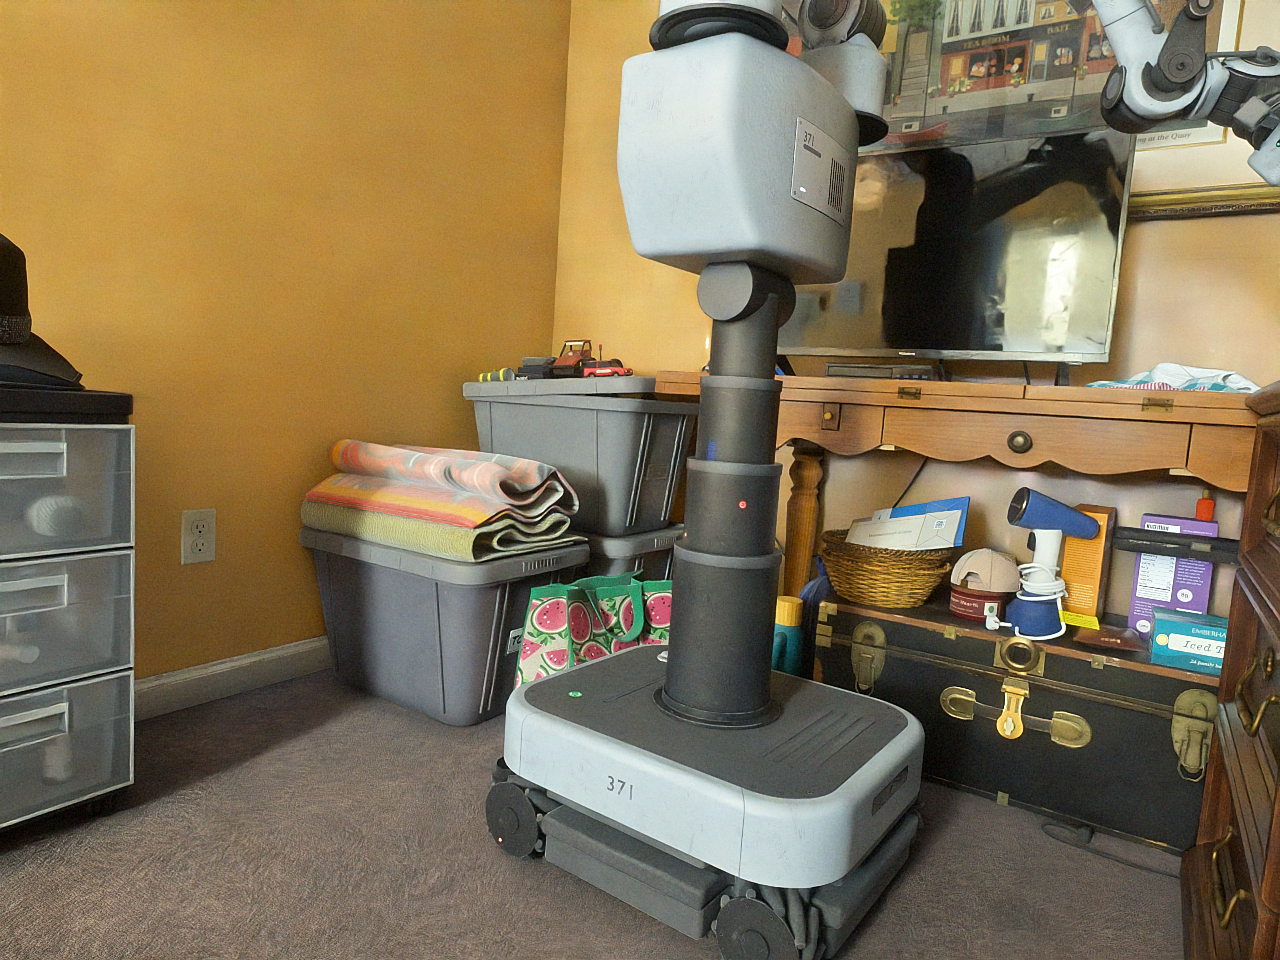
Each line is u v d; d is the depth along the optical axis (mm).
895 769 1079
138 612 1582
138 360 1531
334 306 1877
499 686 1701
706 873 1014
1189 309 1636
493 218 2278
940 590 1832
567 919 1069
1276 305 1559
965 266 1593
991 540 1864
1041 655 1428
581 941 1028
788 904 948
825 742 1110
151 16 1485
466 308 2229
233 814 1272
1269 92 870
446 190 2122
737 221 994
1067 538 1545
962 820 1409
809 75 1027
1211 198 1584
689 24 950
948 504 1701
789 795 951
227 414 1689
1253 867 761
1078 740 1402
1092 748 1392
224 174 1629
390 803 1338
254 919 1028
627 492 1979
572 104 2470
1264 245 1565
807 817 923
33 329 1384
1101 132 1460
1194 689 1304
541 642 1657
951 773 1525
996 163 1554
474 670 1624
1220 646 1306
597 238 2442
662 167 1020
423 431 2147
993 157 1556
